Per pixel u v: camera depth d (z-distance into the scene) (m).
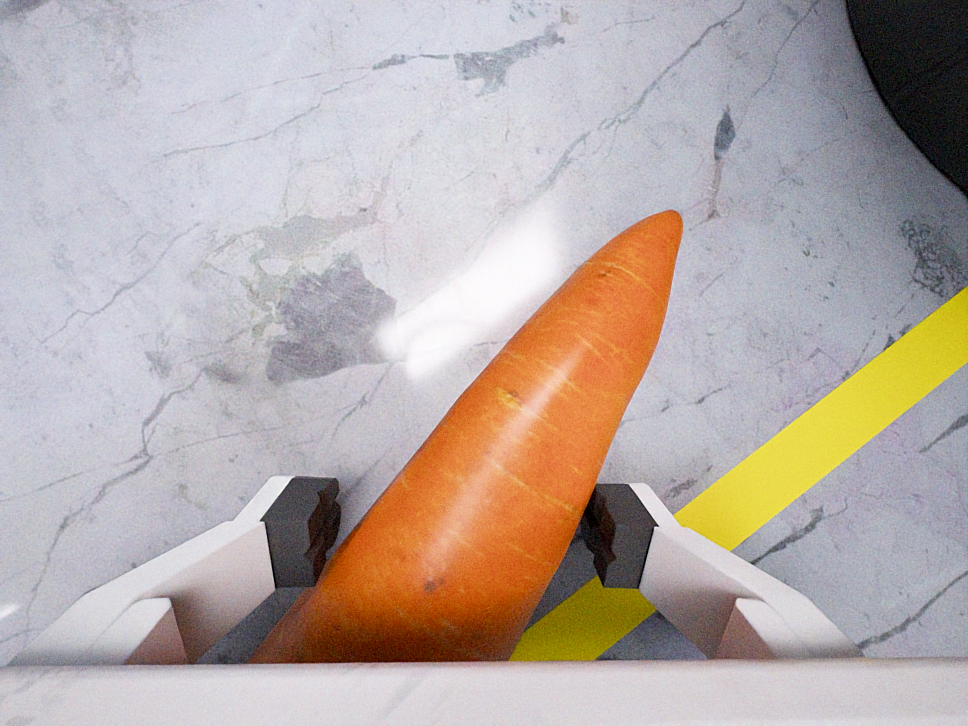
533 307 0.115
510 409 0.075
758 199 0.120
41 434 0.108
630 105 0.120
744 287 0.118
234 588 0.065
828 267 0.120
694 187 0.119
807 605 0.056
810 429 0.116
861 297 0.119
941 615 0.115
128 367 0.110
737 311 0.118
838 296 0.119
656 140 0.120
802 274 0.119
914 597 0.115
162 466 0.109
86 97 0.114
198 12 0.117
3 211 0.111
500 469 0.072
